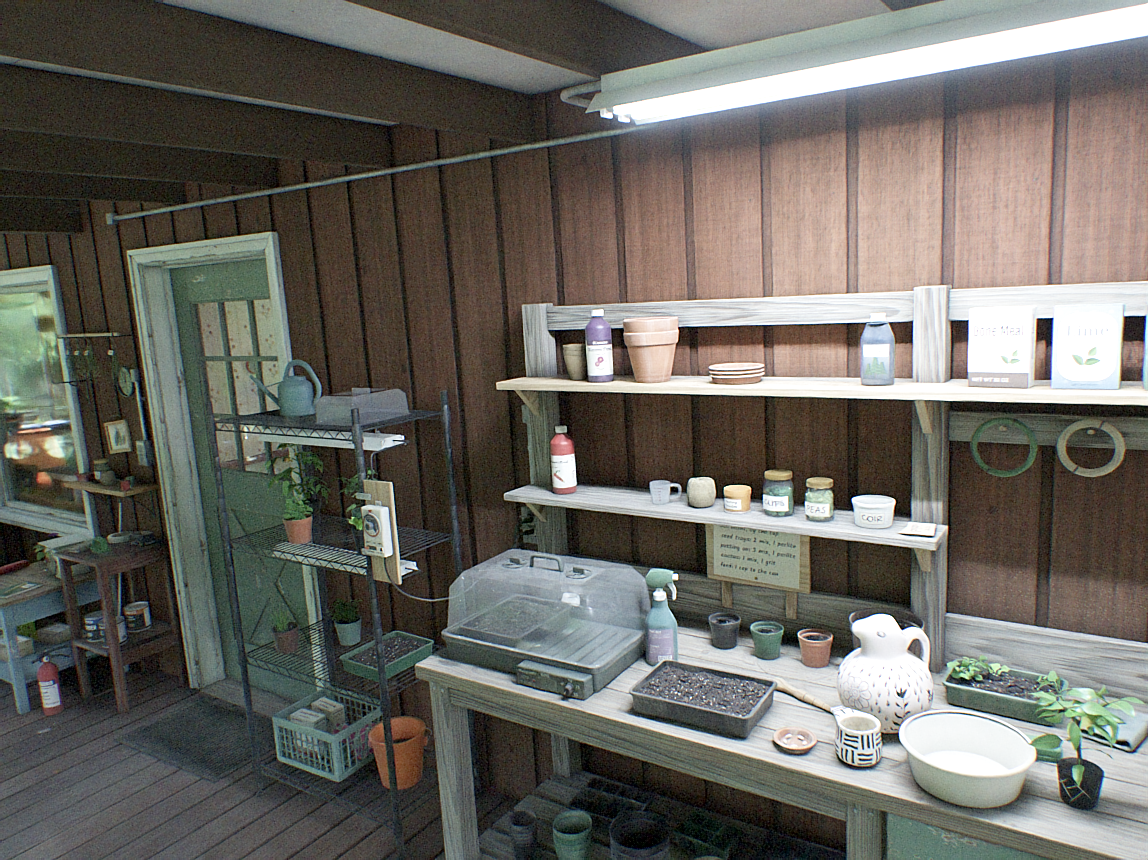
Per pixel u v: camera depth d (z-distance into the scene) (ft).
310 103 6.244
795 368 7.423
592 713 6.588
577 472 8.921
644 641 7.500
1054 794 5.257
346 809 10.335
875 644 5.961
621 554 8.792
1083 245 6.089
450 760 7.743
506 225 8.869
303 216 10.564
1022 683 6.343
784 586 7.619
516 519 9.504
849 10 6.289
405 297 9.890
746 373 7.035
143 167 9.270
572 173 8.320
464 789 7.854
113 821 10.367
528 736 9.987
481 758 10.492
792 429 7.536
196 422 13.296
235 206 11.296
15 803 10.873
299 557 10.253
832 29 5.004
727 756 5.972
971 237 6.477
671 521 8.391
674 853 8.002
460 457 9.805
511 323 9.056
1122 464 6.192
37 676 13.467
